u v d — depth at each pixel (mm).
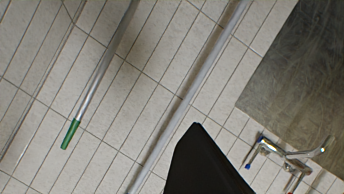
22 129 725
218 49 625
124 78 729
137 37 720
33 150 734
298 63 756
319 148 587
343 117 785
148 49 725
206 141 65
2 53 534
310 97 771
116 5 706
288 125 776
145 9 713
